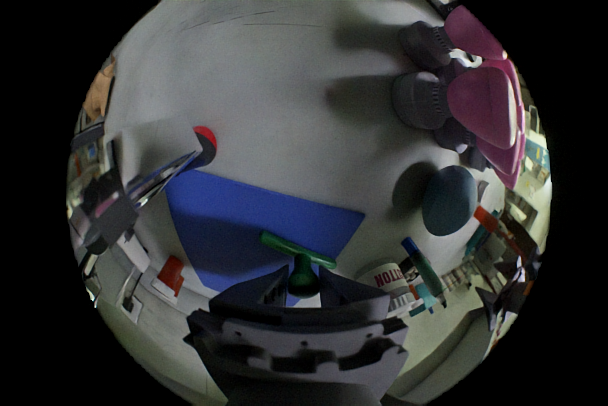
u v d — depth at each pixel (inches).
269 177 3.90
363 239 5.46
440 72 2.04
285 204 4.16
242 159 3.57
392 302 4.15
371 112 3.16
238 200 3.99
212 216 4.23
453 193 2.69
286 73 2.59
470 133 1.98
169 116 2.52
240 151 3.46
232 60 2.18
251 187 3.84
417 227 5.59
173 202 3.83
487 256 12.04
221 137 3.21
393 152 3.73
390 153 3.75
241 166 3.67
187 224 4.37
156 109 2.22
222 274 6.25
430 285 3.35
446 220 2.97
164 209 4.14
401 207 4.81
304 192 4.20
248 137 3.31
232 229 4.55
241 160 3.58
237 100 2.79
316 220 4.53
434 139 3.50
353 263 6.34
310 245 5.11
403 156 3.81
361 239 5.44
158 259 6.51
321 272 3.79
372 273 5.90
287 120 3.20
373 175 4.07
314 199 4.34
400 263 7.14
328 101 3.02
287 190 4.13
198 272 6.38
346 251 5.75
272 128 3.26
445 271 13.37
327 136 3.46
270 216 4.34
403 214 5.01
